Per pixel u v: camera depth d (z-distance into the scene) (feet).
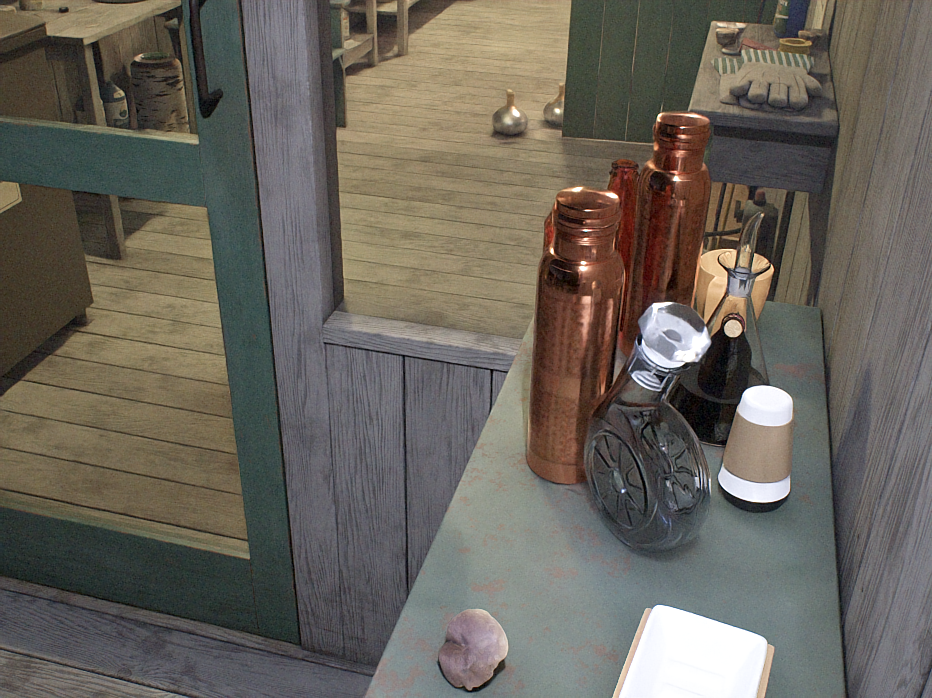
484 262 11.332
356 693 6.167
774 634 2.630
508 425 3.419
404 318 5.180
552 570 2.821
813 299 4.579
